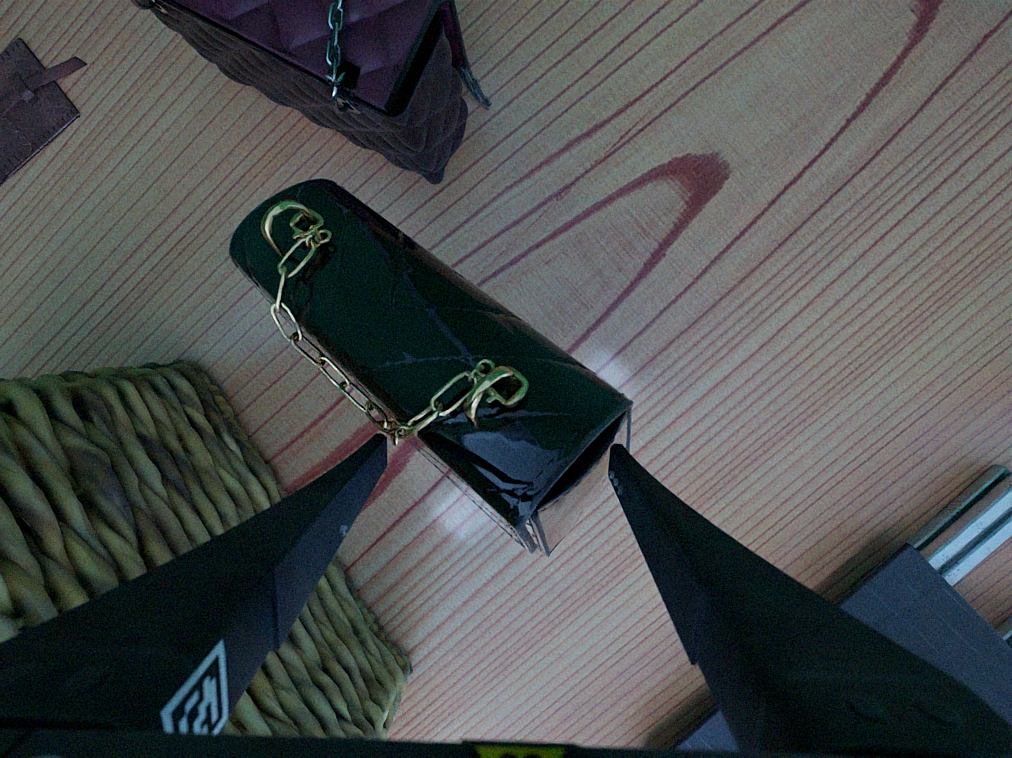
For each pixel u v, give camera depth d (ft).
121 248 1.395
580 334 1.373
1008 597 1.401
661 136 1.317
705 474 1.398
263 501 1.297
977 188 1.302
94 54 1.348
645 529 0.464
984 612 1.407
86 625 0.264
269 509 0.407
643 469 0.542
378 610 1.469
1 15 1.347
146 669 0.238
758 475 1.393
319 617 1.254
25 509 0.790
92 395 1.001
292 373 1.412
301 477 1.439
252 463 1.347
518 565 1.442
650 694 1.465
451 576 1.452
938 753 0.215
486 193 1.347
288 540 0.364
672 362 1.372
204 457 1.198
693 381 1.375
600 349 1.375
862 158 1.305
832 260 1.332
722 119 1.308
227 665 0.281
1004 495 1.277
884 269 1.329
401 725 1.501
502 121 1.328
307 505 0.418
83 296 1.412
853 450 1.377
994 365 1.343
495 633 1.464
